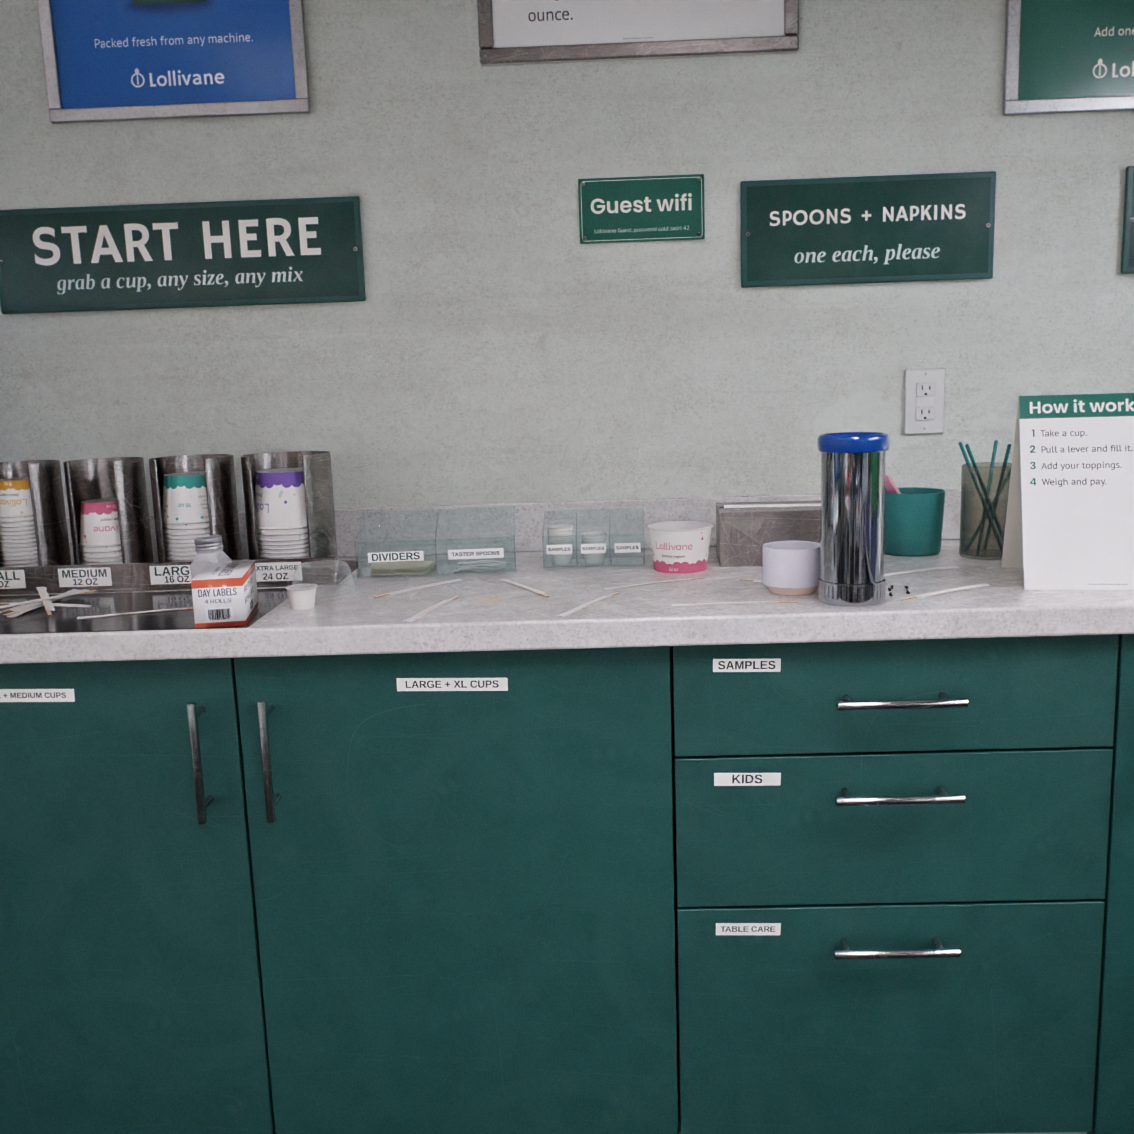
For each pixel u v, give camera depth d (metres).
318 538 1.790
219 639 1.446
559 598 1.573
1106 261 1.916
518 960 1.541
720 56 1.874
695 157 1.903
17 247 1.944
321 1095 1.585
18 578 1.746
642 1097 1.573
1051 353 1.945
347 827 1.513
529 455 1.999
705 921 1.524
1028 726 1.465
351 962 1.548
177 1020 1.570
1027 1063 1.549
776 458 1.989
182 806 1.514
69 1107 1.598
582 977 1.543
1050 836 1.491
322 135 1.912
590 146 1.904
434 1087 1.578
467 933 1.536
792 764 1.482
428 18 1.875
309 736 1.492
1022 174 1.895
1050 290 1.927
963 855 1.499
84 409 2.004
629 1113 1.578
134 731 1.497
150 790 1.511
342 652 1.445
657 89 1.886
